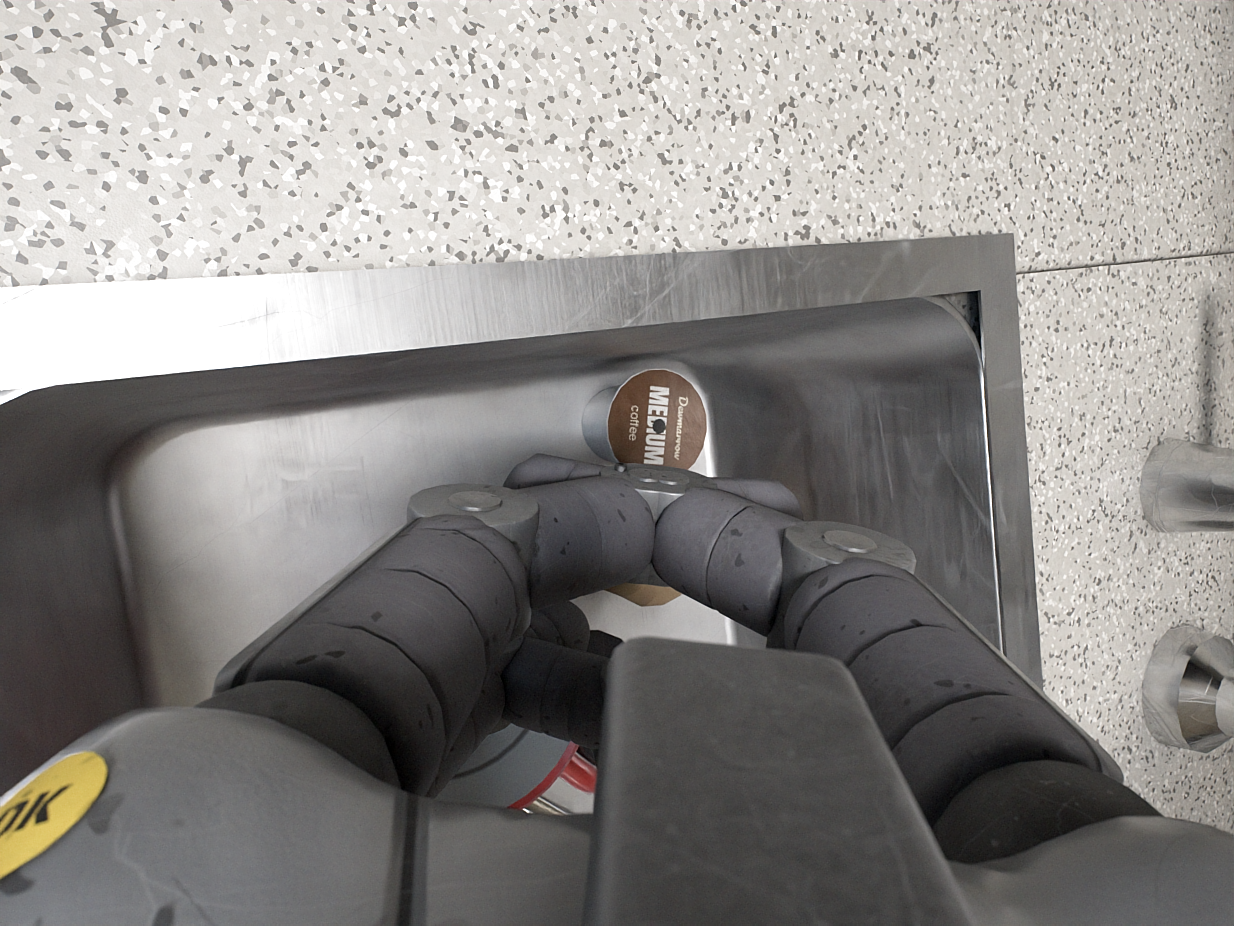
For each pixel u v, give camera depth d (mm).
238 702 66
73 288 143
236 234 155
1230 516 281
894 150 235
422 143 171
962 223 250
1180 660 303
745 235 212
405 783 73
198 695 299
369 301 166
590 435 355
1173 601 316
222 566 300
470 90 175
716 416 394
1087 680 293
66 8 142
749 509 136
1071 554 285
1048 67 265
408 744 73
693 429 343
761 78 212
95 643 242
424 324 172
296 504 311
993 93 253
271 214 158
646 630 389
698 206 204
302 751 52
